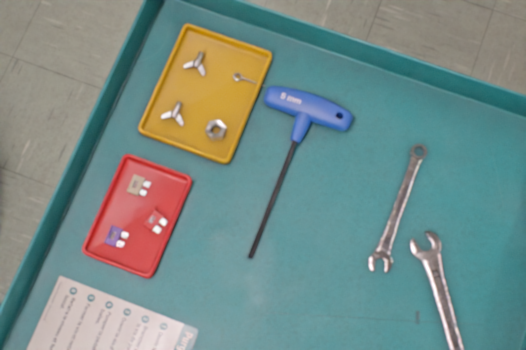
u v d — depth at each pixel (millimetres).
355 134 865
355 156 858
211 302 818
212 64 887
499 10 1782
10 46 1782
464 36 1766
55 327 813
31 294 824
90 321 814
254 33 900
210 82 881
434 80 865
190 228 839
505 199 841
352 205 843
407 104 873
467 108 870
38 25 1795
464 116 868
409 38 1768
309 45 894
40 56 1773
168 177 852
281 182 844
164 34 902
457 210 839
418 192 845
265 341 806
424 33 1770
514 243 828
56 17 1799
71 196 851
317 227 837
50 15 1801
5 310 785
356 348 802
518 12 1780
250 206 845
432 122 867
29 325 815
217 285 822
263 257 829
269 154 860
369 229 835
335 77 883
